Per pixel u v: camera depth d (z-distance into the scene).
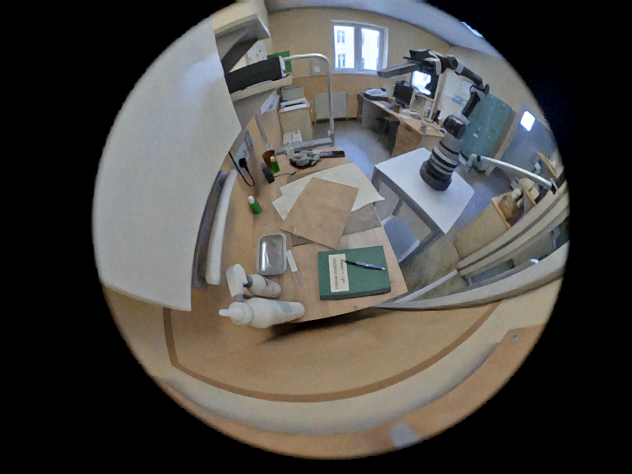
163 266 0.066
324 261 0.443
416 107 1.655
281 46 1.202
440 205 0.509
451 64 0.119
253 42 0.188
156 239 0.064
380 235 0.494
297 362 0.163
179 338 0.087
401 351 0.126
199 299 0.175
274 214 0.558
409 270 1.223
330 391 0.074
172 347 0.063
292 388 0.081
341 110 2.651
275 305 0.202
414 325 0.207
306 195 0.589
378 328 0.289
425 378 0.053
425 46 1.107
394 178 0.589
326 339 0.305
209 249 0.201
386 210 1.584
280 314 0.202
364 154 2.158
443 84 1.957
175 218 0.093
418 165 0.645
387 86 1.882
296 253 0.473
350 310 0.373
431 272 1.184
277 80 0.267
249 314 0.133
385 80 2.125
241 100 0.290
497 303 0.082
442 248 1.301
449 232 1.392
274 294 0.366
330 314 0.369
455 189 0.559
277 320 0.190
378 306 0.688
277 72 0.237
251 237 0.504
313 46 1.339
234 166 0.434
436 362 0.067
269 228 0.526
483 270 0.827
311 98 2.374
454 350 0.068
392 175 0.600
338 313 0.370
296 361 0.167
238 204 0.445
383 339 0.199
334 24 0.955
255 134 0.684
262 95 0.303
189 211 0.118
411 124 1.334
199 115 0.118
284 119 1.610
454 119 0.310
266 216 0.555
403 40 1.120
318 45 1.333
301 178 0.652
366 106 2.265
